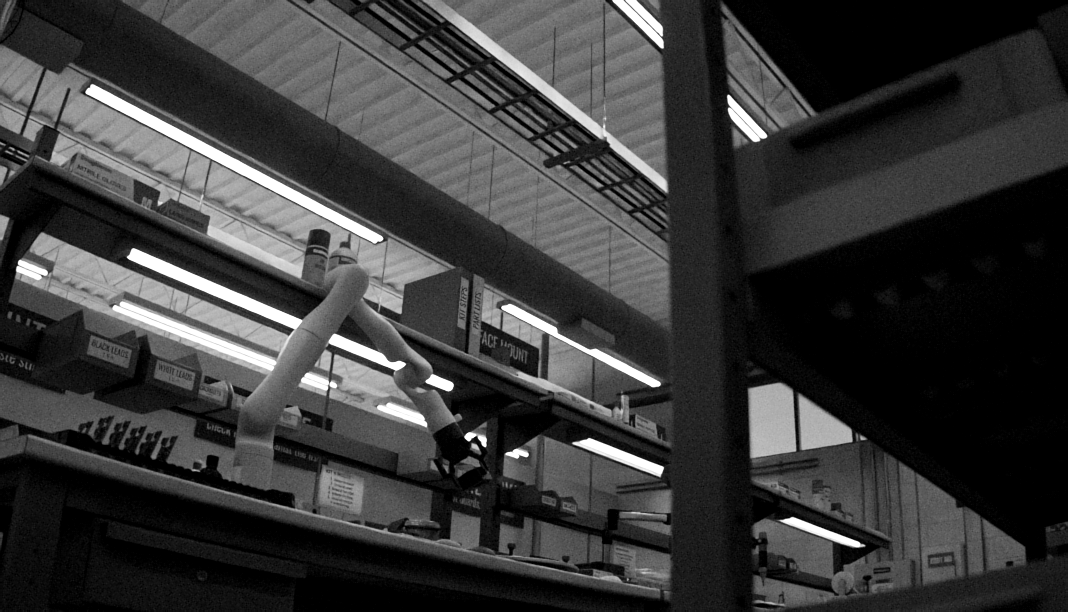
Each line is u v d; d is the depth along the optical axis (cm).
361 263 926.4
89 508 139.3
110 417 149.3
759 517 450.9
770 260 62.7
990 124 57.9
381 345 241.7
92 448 142.4
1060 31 59.9
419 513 763.2
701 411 57.5
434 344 271.5
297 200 609.7
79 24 408.7
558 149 467.8
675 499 56.4
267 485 208.3
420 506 766.0
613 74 630.2
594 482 1021.2
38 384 534.2
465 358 280.7
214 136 484.9
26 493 131.2
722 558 52.8
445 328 288.2
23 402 524.7
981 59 59.8
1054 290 70.5
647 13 426.1
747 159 71.1
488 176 765.4
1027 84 56.8
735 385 58.5
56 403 542.2
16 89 668.8
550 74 635.2
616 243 853.0
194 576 149.2
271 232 862.4
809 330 70.9
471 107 676.9
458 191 790.7
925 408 93.6
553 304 670.1
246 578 157.1
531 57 619.2
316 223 856.2
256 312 245.7
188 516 153.3
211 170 774.8
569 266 903.4
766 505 450.8
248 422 211.9
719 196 63.4
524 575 212.3
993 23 91.1
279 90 660.6
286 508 165.5
